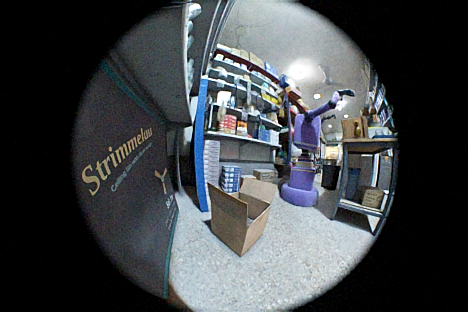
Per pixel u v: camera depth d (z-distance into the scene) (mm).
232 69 1275
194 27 140
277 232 439
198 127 634
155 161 360
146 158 274
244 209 262
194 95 834
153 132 342
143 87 218
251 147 1675
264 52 1345
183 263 179
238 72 1350
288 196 881
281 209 742
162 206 334
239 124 1284
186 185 1207
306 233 356
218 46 899
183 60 146
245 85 1417
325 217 440
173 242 280
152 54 93
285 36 702
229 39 1051
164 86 264
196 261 212
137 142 211
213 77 1218
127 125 148
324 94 2022
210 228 479
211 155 1018
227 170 1164
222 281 131
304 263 152
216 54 1059
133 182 170
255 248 326
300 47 832
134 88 183
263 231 439
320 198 815
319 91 2022
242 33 854
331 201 658
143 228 140
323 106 512
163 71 180
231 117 1211
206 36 215
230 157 1507
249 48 1295
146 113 254
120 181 113
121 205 93
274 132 1593
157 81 219
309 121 772
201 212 651
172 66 172
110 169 84
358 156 480
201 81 607
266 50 1266
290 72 1793
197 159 641
